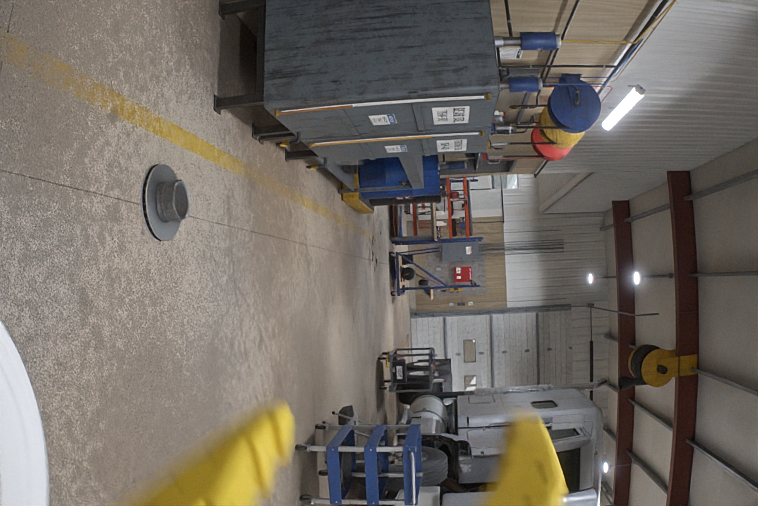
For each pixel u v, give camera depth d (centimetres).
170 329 235.2
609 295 1479.1
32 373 142.0
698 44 358.5
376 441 413.5
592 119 442.7
